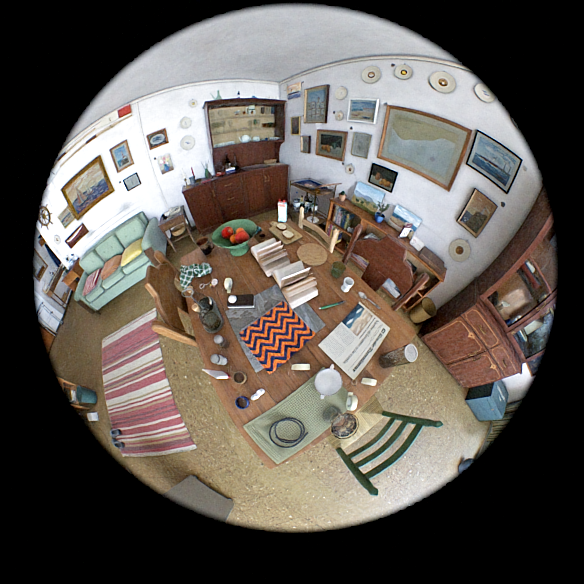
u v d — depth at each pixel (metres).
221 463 0.393
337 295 0.668
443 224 0.858
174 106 0.767
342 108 0.988
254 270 0.749
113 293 1.059
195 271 0.677
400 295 1.438
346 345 0.508
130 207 1.233
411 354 0.327
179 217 1.625
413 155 0.788
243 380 0.393
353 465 0.213
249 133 1.707
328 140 1.392
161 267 0.520
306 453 0.544
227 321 0.560
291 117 1.542
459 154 0.449
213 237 0.726
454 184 0.620
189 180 1.627
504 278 0.327
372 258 0.715
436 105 0.340
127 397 0.484
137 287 1.391
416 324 1.255
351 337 0.529
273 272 0.681
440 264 0.922
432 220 0.939
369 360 0.467
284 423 0.317
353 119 0.995
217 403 0.772
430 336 0.962
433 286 0.969
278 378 0.429
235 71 0.695
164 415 0.548
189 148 1.356
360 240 0.737
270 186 2.273
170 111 0.786
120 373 0.613
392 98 0.569
